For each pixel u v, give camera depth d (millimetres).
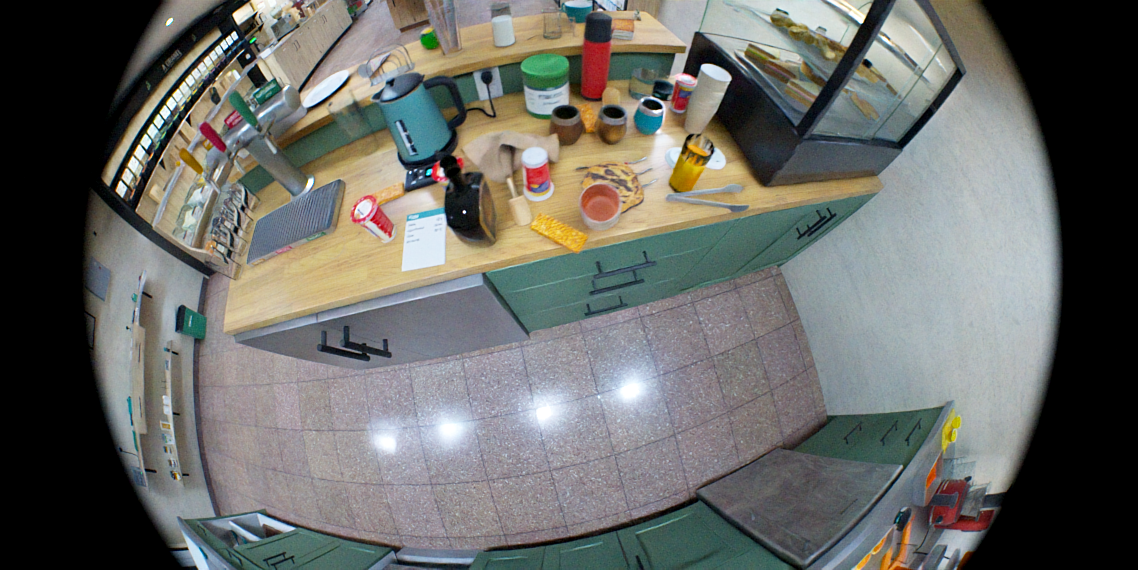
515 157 644
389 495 1037
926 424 443
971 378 295
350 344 614
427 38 636
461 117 639
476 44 686
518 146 583
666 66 800
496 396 1285
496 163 631
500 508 1066
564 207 625
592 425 1241
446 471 1125
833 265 1133
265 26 1631
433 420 1223
